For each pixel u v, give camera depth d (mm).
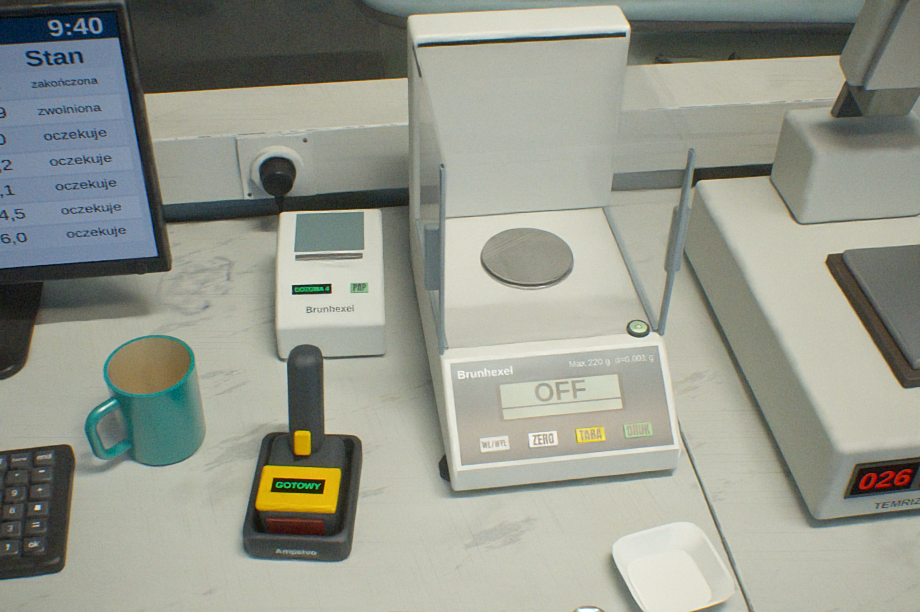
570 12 1073
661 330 1032
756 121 1317
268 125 1248
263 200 1360
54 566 934
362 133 1254
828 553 967
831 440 928
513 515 996
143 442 1011
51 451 1013
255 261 1269
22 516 961
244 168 1258
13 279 1107
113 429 1069
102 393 1106
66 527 966
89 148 1034
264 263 1267
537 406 1003
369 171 1288
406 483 1023
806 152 1112
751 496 1015
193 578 940
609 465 1005
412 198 1162
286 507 933
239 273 1253
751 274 1088
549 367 1015
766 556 964
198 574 943
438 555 962
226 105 1280
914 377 962
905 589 938
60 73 987
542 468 995
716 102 1299
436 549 967
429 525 987
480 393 1003
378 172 1291
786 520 994
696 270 1232
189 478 1024
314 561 955
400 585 938
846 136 1115
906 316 1006
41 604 917
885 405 952
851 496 954
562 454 993
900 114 1085
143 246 1105
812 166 1104
